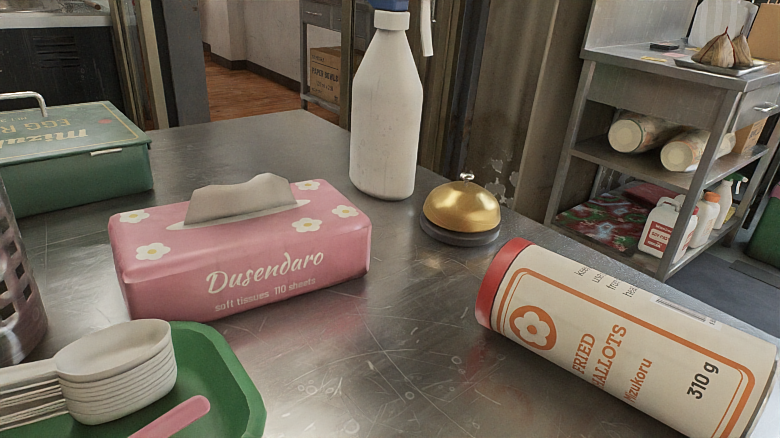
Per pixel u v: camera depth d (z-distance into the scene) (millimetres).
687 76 1424
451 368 343
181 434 280
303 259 379
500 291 340
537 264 338
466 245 485
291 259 373
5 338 301
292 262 374
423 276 440
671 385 280
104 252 438
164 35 1196
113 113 587
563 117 1898
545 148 1905
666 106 1527
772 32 1706
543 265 337
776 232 2011
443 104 2067
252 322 371
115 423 283
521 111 1790
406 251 475
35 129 523
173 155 644
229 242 351
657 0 1820
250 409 270
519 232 524
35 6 1663
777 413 328
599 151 1773
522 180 1891
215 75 4290
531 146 1833
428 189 605
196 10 1145
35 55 1674
